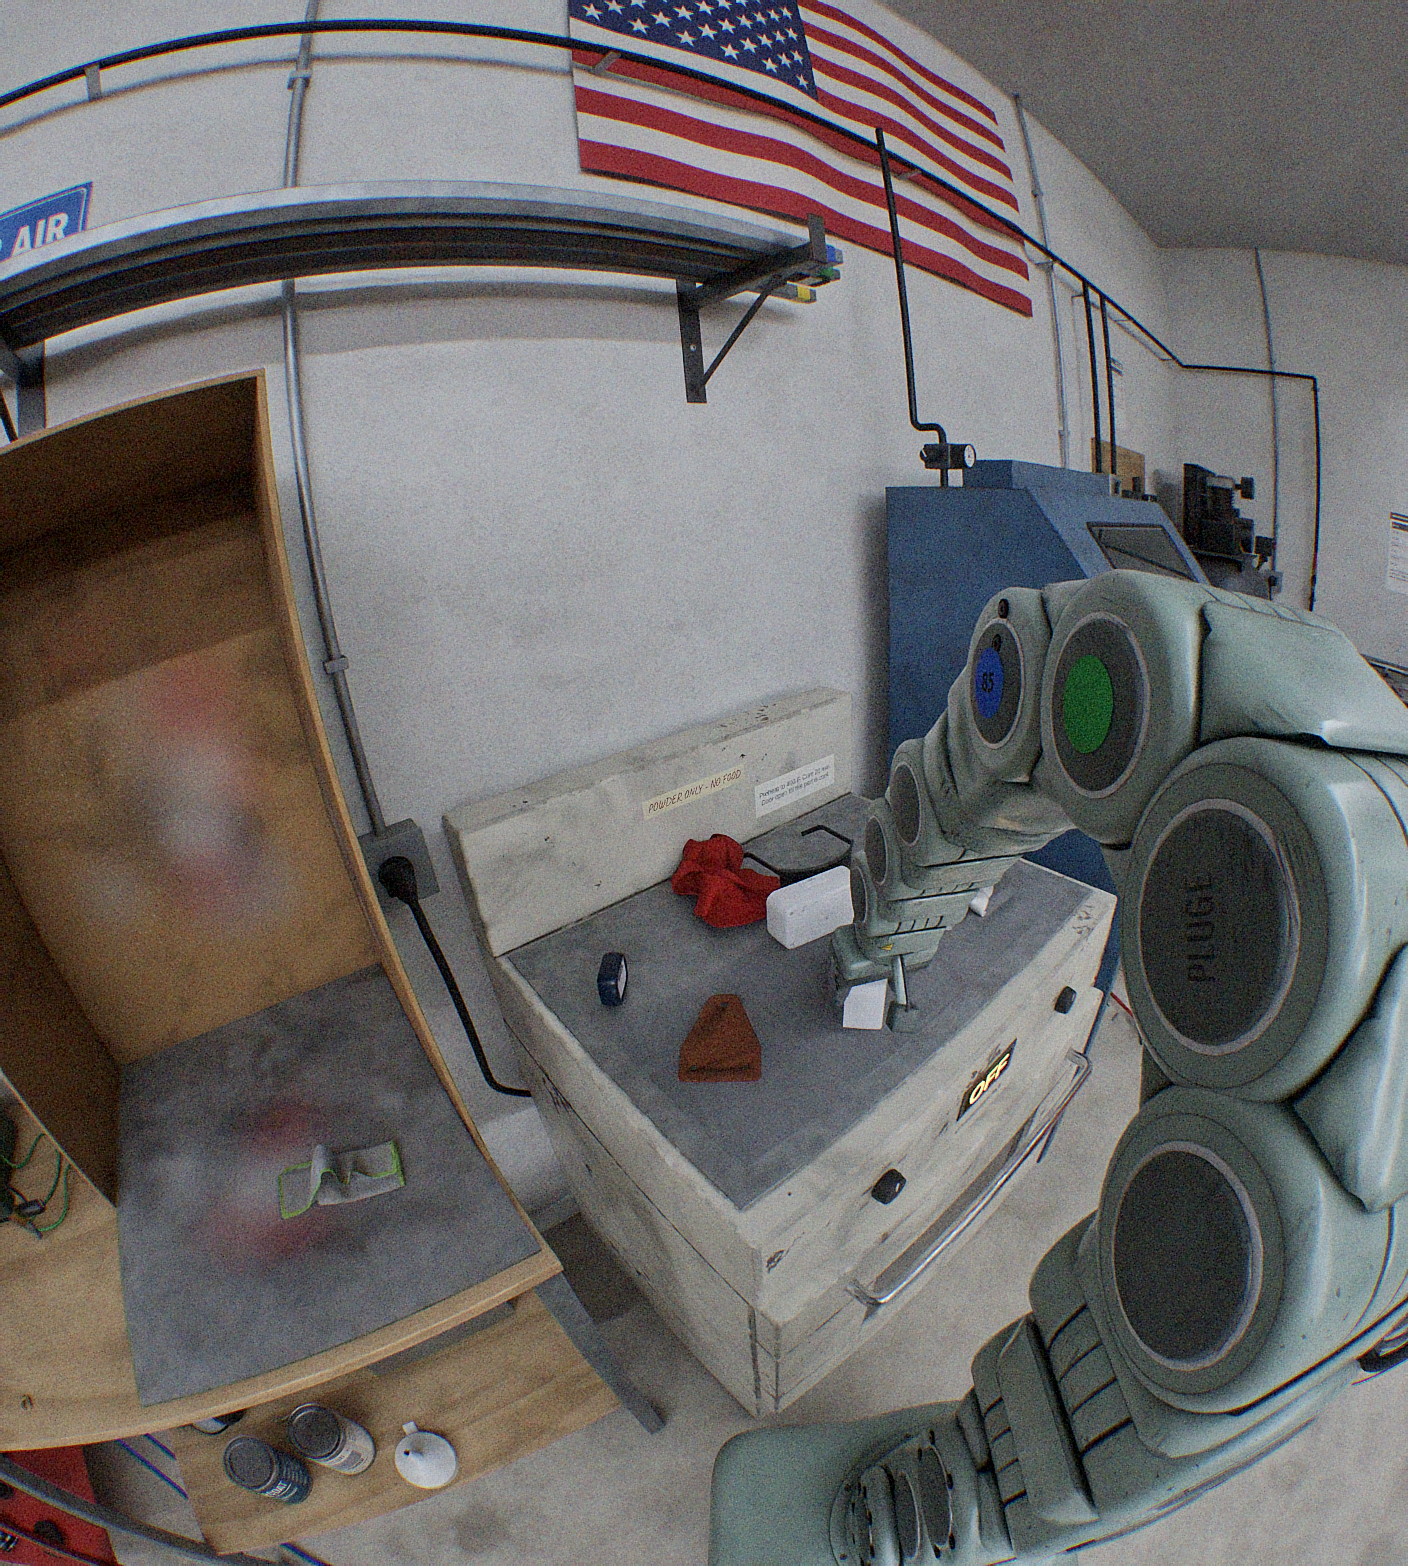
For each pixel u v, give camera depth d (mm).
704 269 789
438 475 794
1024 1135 944
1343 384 1738
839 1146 582
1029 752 233
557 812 900
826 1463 347
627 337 883
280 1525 428
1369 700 113
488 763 973
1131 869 156
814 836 1145
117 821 630
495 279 730
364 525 755
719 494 1082
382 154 547
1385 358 1461
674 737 1068
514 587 916
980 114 1136
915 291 1216
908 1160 642
